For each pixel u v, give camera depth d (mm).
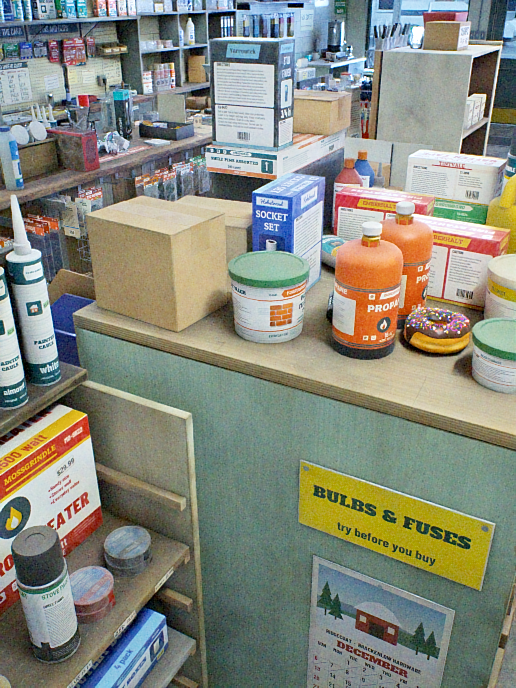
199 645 1274
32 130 3452
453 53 3279
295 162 1384
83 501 1133
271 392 1024
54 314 1475
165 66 6619
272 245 1156
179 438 1054
